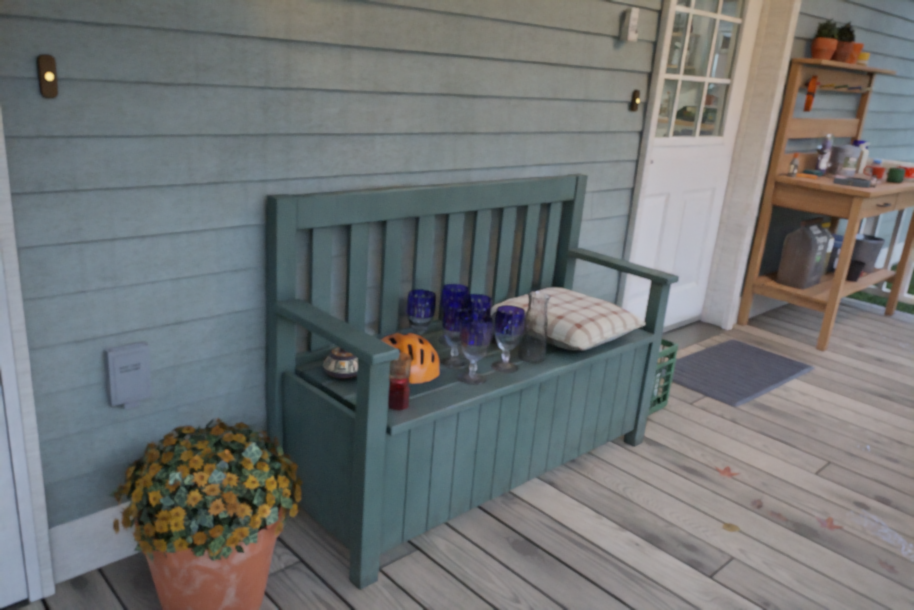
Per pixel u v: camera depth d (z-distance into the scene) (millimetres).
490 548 2068
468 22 2210
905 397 3348
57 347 1655
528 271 2652
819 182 3742
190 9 1641
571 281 2833
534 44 2426
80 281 1642
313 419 1932
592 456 2609
